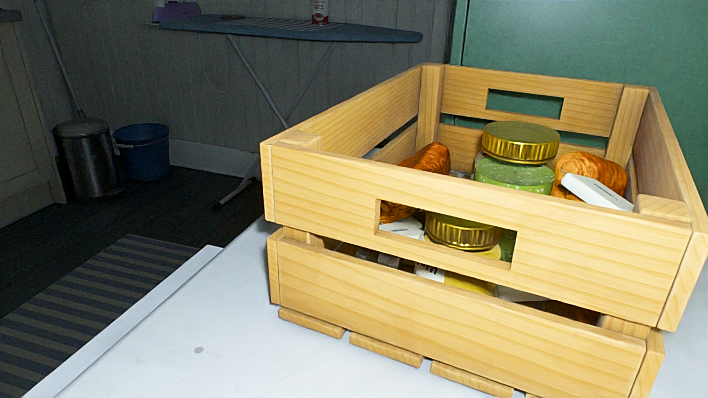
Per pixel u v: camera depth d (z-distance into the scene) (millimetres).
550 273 276
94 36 2691
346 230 329
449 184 281
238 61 2448
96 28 2663
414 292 324
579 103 555
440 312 321
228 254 489
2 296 1732
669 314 255
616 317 278
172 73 2617
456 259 299
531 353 303
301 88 2391
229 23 1994
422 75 598
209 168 2792
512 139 407
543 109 729
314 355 366
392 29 1958
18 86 2063
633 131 521
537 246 272
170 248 2030
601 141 720
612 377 285
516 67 717
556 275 274
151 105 2759
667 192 311
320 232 340
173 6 2162
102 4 2583
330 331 378
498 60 721
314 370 353
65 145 2272
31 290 1767
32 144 2168
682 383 350
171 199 2460
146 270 1883
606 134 556
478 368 326
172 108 2717
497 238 352
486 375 326
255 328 391
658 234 242
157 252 2000
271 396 331
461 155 643
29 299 1721
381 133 518
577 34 672
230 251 494
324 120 393
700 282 465
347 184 313
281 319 402
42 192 2325
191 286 439
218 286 440
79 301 1704
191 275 486
